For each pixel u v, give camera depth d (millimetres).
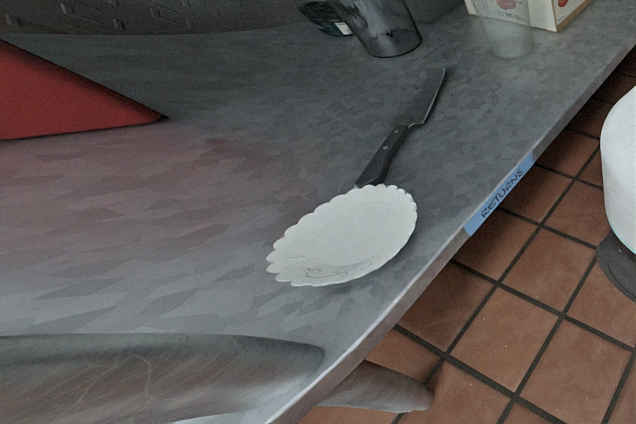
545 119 630
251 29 836
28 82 565
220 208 515
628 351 646
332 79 707
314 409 605
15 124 573
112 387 301
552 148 967
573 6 841
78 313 444
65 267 474
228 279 452
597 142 982
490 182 541
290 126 619
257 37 774
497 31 822
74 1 755
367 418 590
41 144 577
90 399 299
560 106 652
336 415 597
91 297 453
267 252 471
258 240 482
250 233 489
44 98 572
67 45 697
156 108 628
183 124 611
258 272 455
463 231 498
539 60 745
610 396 602
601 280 730
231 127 612
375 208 496
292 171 556
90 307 447
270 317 421
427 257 463
